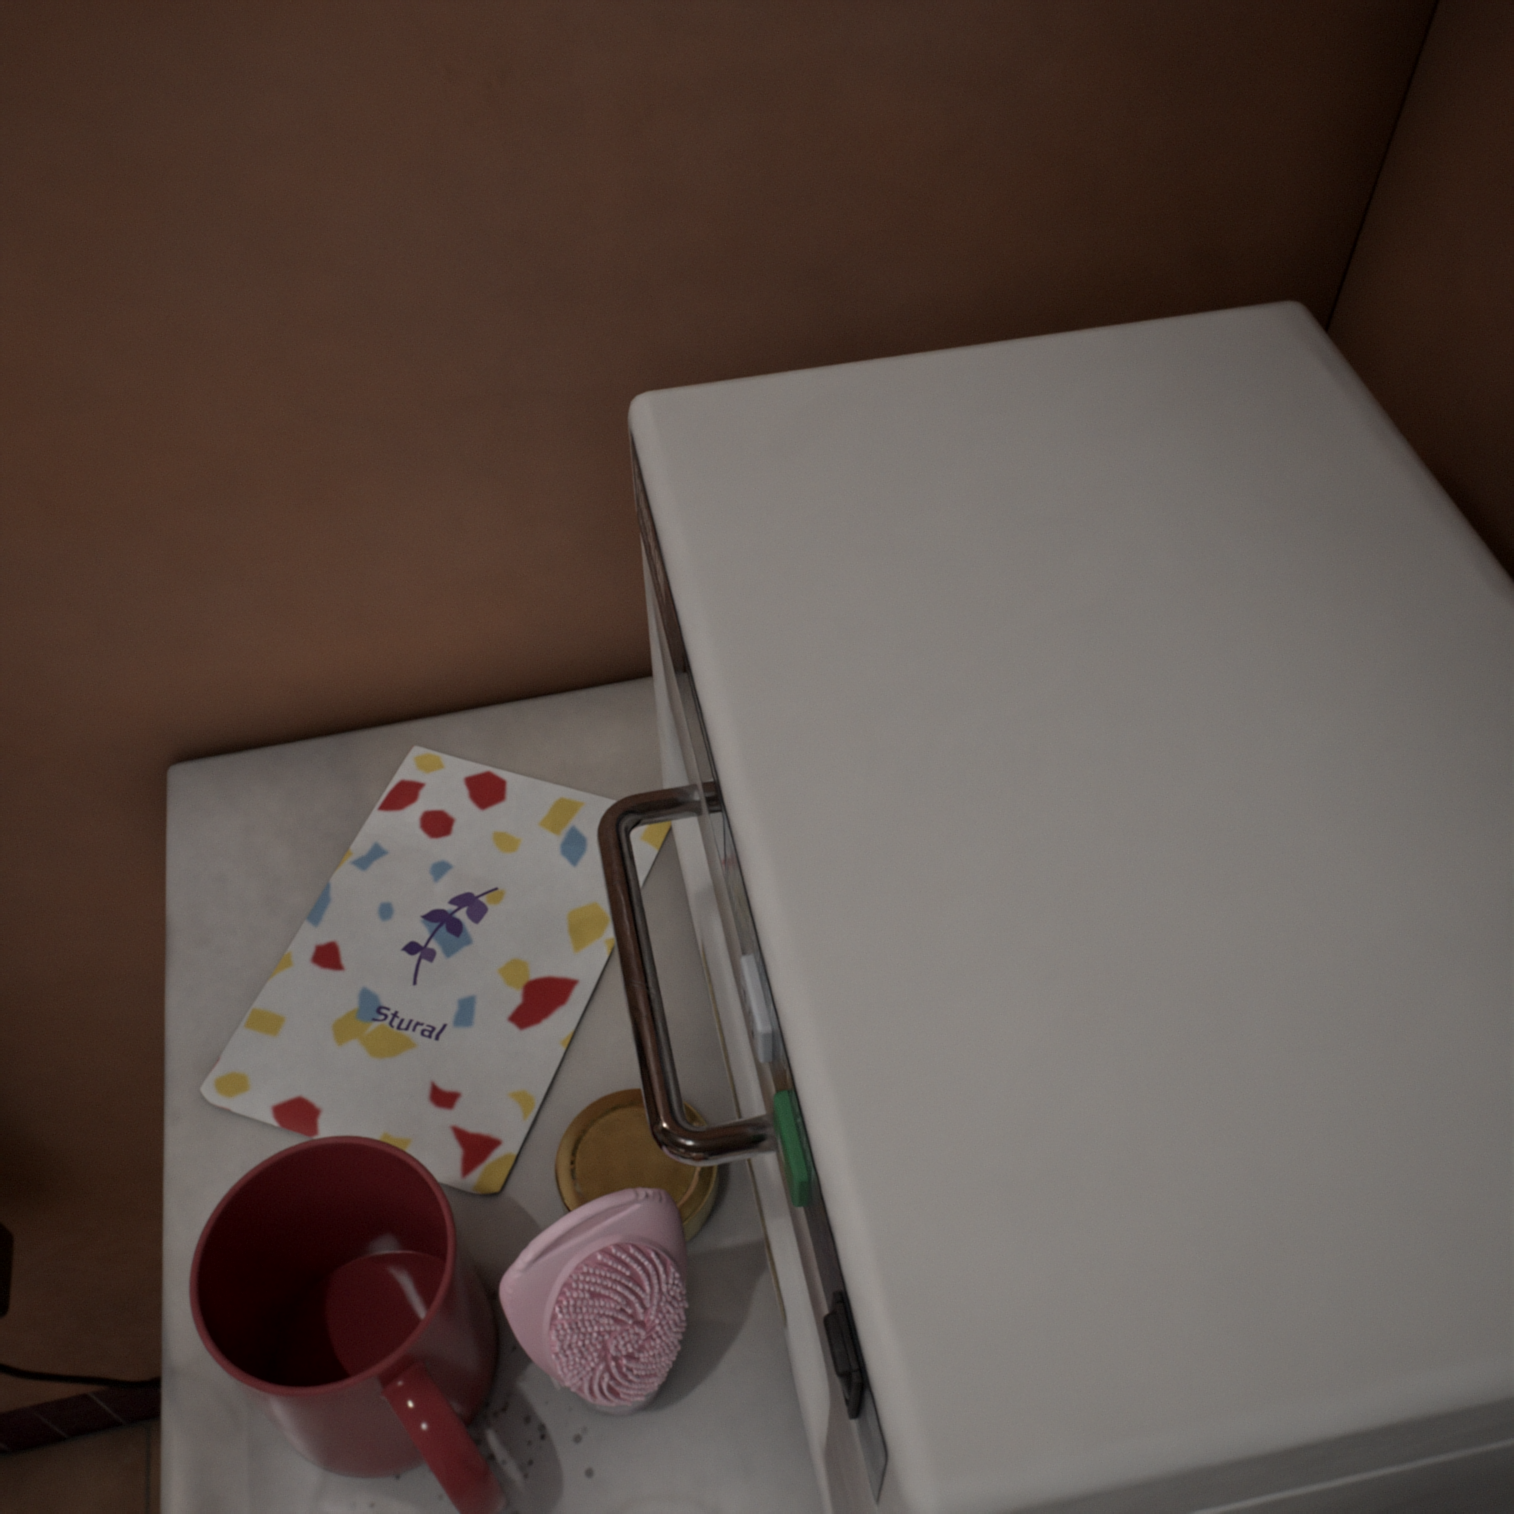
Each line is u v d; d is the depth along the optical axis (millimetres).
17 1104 923
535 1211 573
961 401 504
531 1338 453
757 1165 520
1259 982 363
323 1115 597
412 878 670
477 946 646
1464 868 382
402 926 654
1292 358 515
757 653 434
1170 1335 311
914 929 374
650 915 656
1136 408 500
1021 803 398
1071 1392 305
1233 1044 353
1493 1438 339
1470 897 377
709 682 429
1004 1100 345
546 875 669
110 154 499
